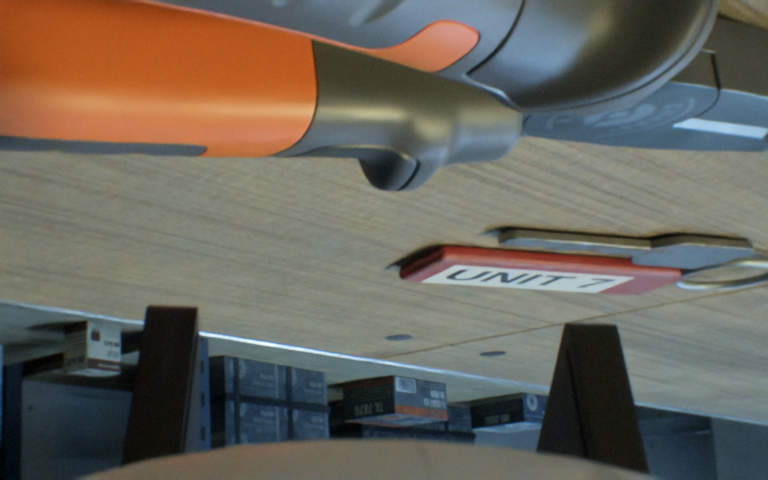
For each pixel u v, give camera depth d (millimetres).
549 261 323
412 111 173
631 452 103
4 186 254
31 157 239
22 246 295
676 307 397
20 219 275
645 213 296
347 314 382
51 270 316
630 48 154
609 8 153
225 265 321
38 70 151
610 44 154
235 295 352
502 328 414
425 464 81
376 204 278
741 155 260
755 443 2803
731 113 195
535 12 145
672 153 256
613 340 112
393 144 175
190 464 83
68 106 154
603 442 103
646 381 535
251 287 344
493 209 287
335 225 292
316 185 264
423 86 174
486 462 82
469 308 383
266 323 388
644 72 154
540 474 82
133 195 264
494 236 308
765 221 308
